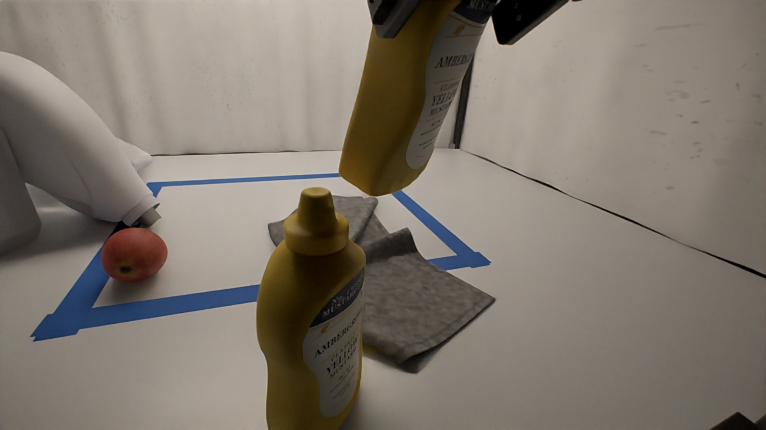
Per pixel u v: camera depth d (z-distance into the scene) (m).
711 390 0.309
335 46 0.963
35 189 0.642
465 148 1.207
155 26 0.800
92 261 0.436
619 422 0.274
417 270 0.461
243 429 0.251
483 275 0.469
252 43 0.883
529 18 0.161
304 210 0.191
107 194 0.478
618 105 0.695
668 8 0.601
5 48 0.723
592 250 0.558
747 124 0.511
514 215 0.679
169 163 0.851
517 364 0.325
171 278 0.416
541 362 0.329
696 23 0.568
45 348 0.306
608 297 0.437
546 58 0.849
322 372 0.213
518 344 0.350
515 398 0.290
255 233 0.539
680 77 0.597
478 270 0.480
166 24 0.809
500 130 1.042
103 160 0.468
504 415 0.275
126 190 0.490
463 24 0.158
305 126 1.020
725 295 0.457
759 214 0.515
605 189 0.742
